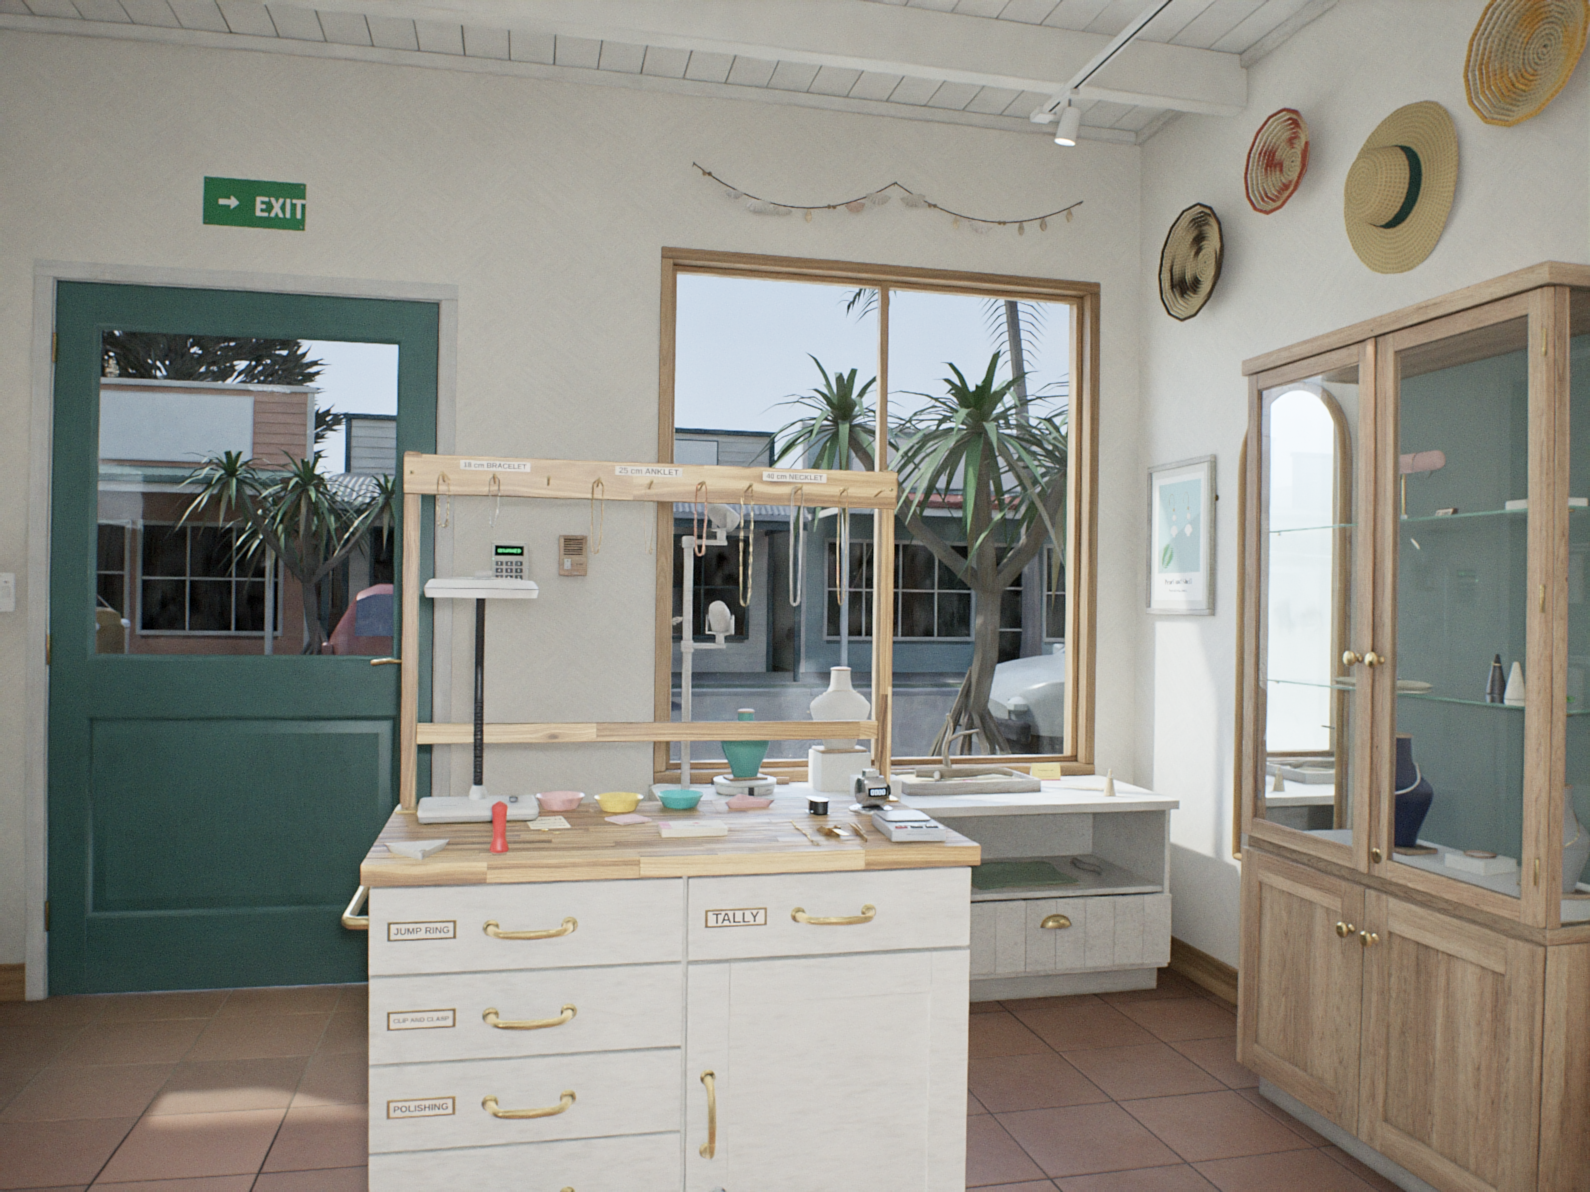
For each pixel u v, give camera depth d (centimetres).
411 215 365.8
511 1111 140.4
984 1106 282.8
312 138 359.1
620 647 380.7
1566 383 204.2
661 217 383.4
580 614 377.8
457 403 369.1
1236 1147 261.0
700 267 391.8
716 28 320.6
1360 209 289.5
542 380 375.0
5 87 339.6
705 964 149.8
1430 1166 226.2
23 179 340.9
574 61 370.7
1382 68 299.6
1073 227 416.1
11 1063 294.2
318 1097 280.3
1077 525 422.5
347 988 359.9
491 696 371.6
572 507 377.2
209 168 352.5
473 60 367.1
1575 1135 205.3
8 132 339.9
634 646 381.7
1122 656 420.5
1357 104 309.0
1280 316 341.5
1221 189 371.5
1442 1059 225.1
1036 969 356.8
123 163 347.1
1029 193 412.3
